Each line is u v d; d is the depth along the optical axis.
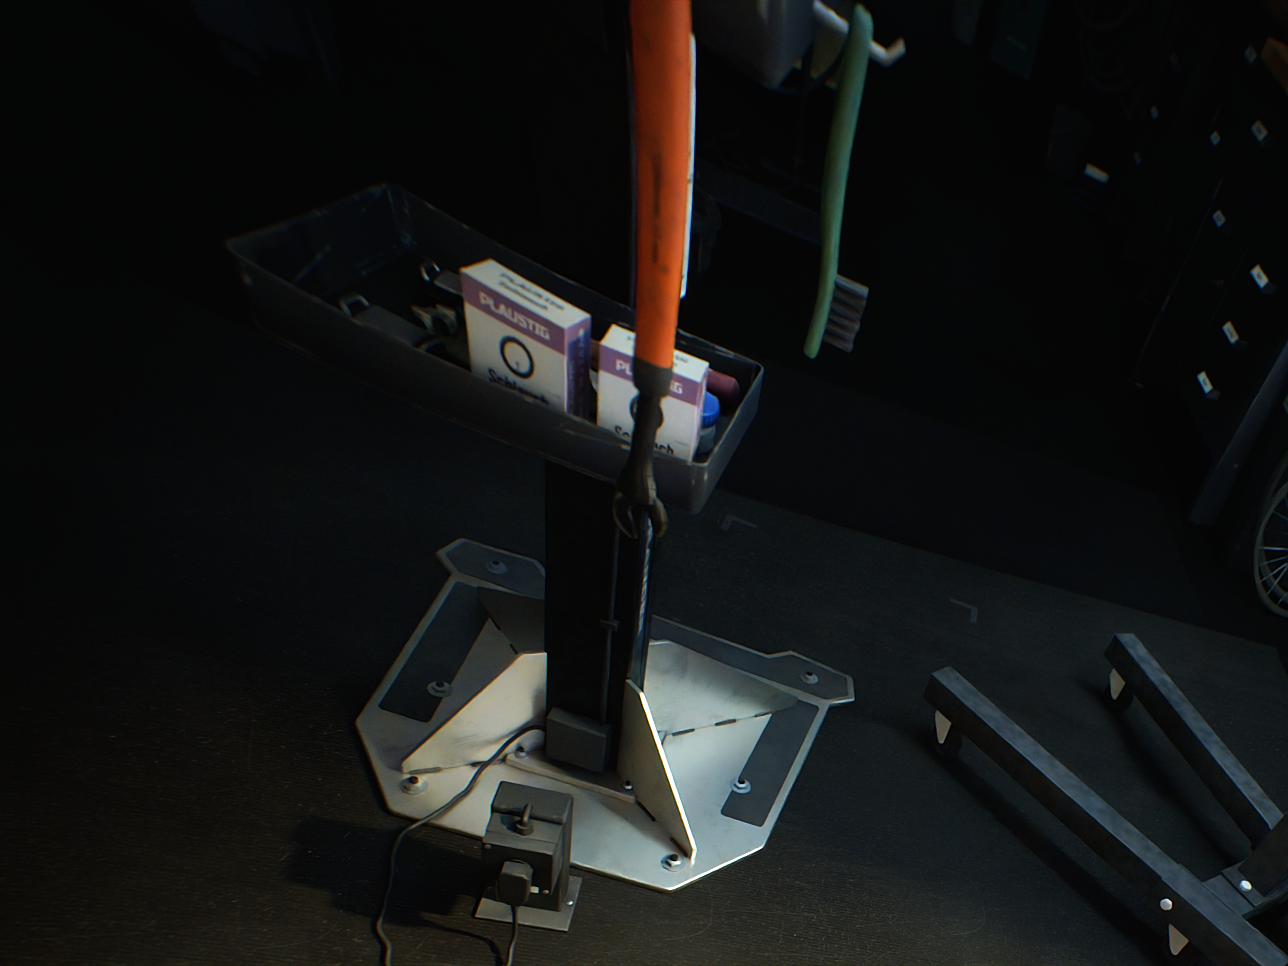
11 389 1.646
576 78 0.918
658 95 0.601
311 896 1.239
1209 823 1.995
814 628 1.982
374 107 2.744
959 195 4.522
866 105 4.834
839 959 1.445
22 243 1.866
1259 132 2.984
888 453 2.615
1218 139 3.886
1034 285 4.069
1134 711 2.185
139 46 2.395
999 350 3.437
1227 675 2.437
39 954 1.113
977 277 3.880
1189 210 4.087
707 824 1.519
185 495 1.626
